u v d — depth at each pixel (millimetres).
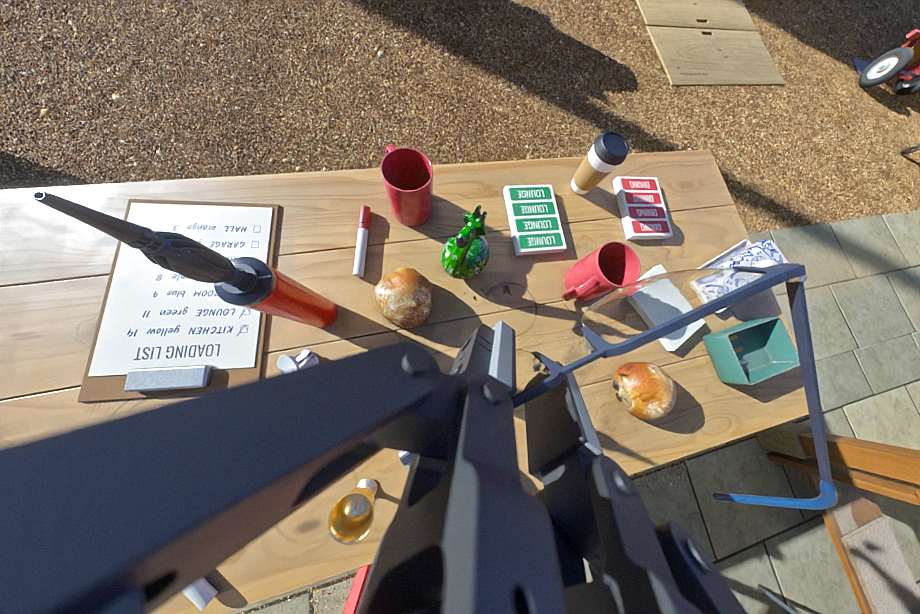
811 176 1826
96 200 377
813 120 1977
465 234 312
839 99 2105
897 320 1637
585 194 519
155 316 351
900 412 1476
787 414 478
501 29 1669
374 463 357
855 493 1157
